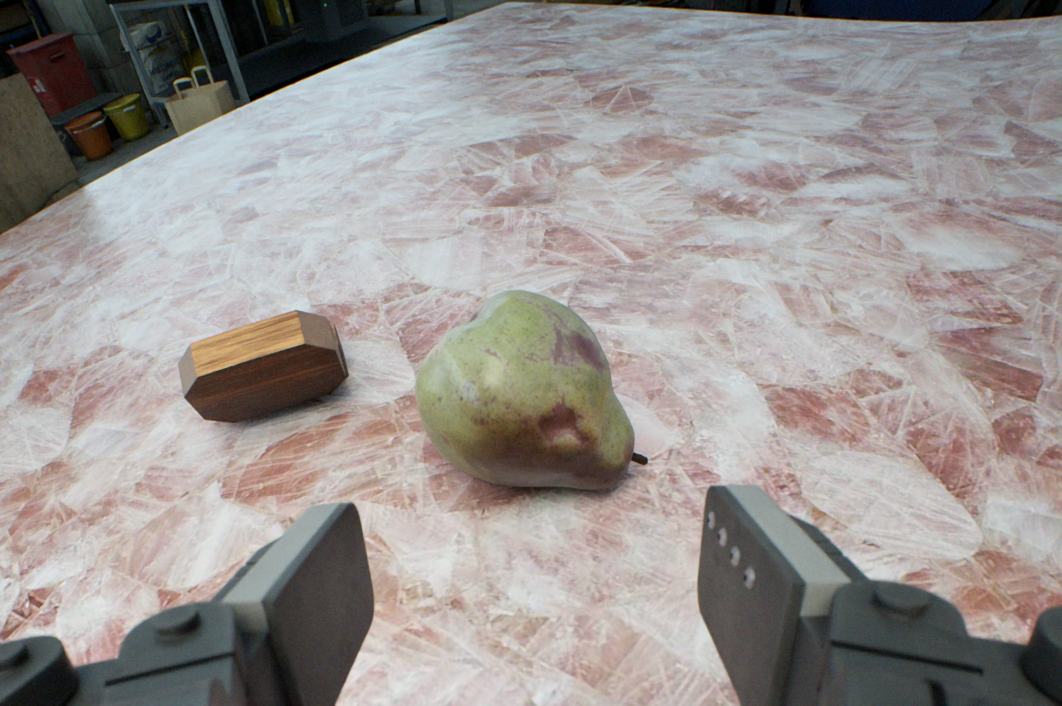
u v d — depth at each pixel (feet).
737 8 9.993
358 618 0.328
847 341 0.911
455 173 1.423
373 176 1.484
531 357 0.639
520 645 0.706
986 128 1.312
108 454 1.006
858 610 0.175
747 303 0.989
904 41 1.727
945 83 1.496
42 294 1.441
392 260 1.208
